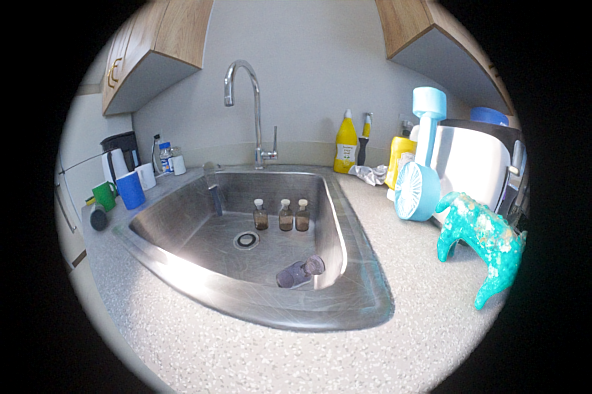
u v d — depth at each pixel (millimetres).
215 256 321
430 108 106
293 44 334
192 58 297
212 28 273
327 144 502
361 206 247
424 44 117
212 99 459
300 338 66
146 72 198
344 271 122
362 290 98
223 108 477
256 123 421
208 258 310
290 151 531
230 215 512
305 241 392
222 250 344
